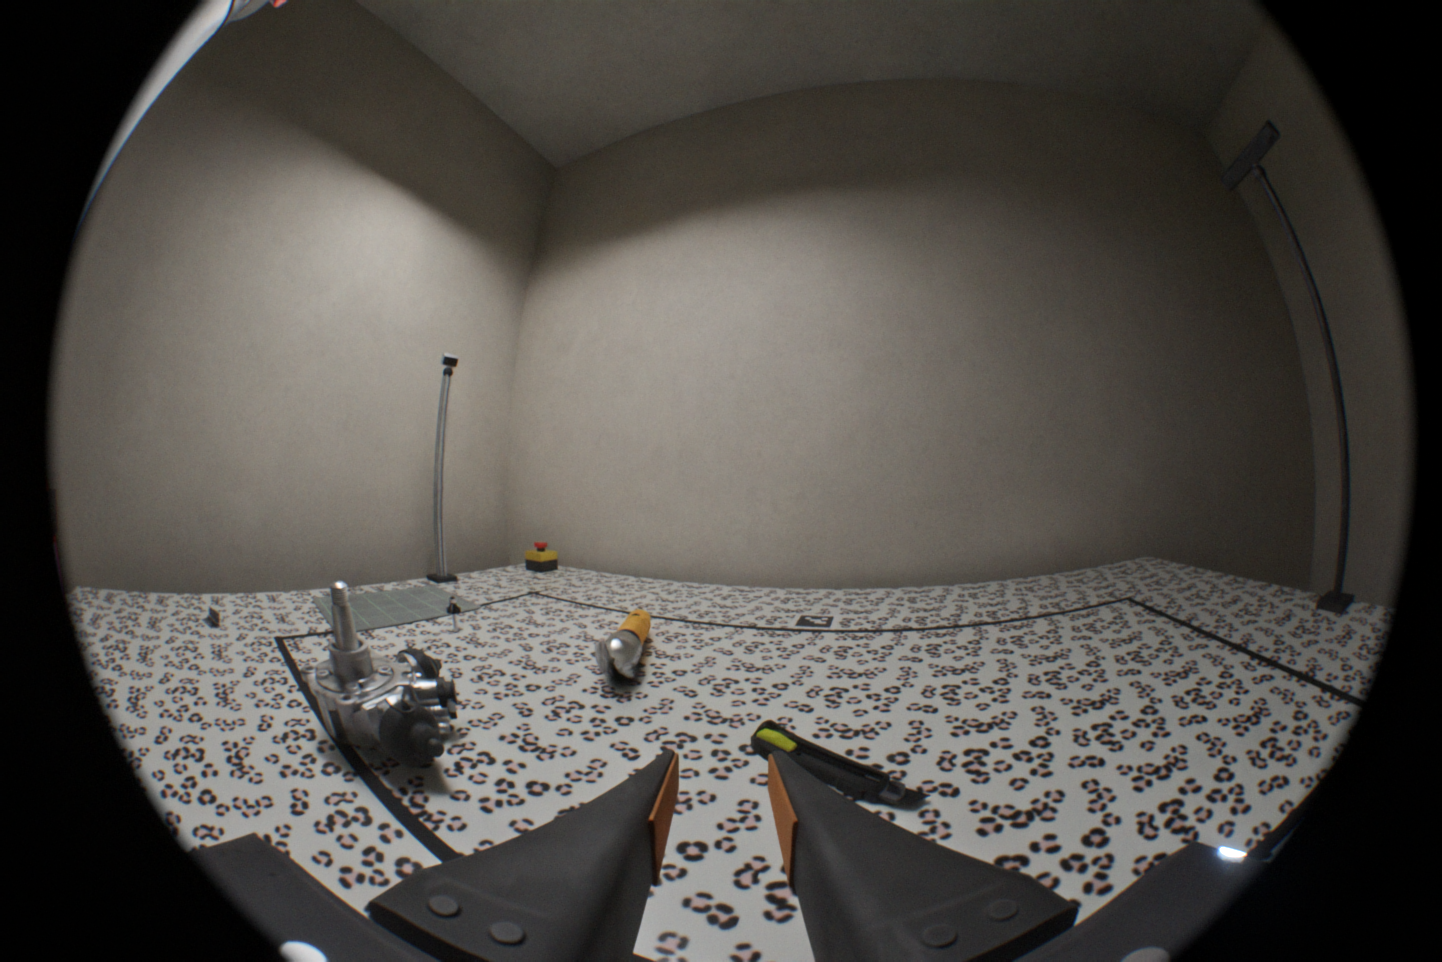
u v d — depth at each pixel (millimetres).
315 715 155
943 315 860
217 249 249
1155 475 615
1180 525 562
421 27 504
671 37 841
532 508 1182
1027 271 792
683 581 988
